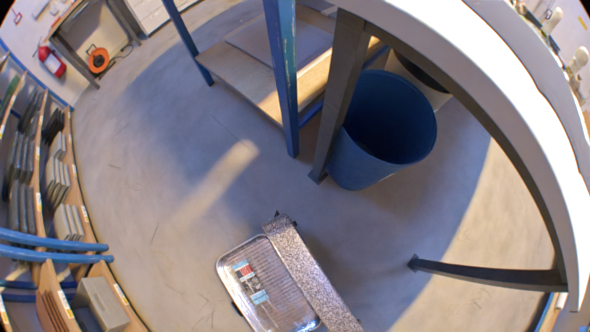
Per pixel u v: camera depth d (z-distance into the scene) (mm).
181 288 767
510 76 102
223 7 1371
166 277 780
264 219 859
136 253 809
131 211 873
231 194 892
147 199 891
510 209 813
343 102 353
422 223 831
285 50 349
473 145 939
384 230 832
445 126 974
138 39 1236
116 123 1048
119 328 520
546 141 83
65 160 861
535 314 505
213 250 822
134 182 920
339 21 206
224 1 1413
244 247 814
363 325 711
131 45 1342
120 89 1148
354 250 813
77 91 1158
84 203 886
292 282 771
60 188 716
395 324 701
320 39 835
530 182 131
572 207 62
